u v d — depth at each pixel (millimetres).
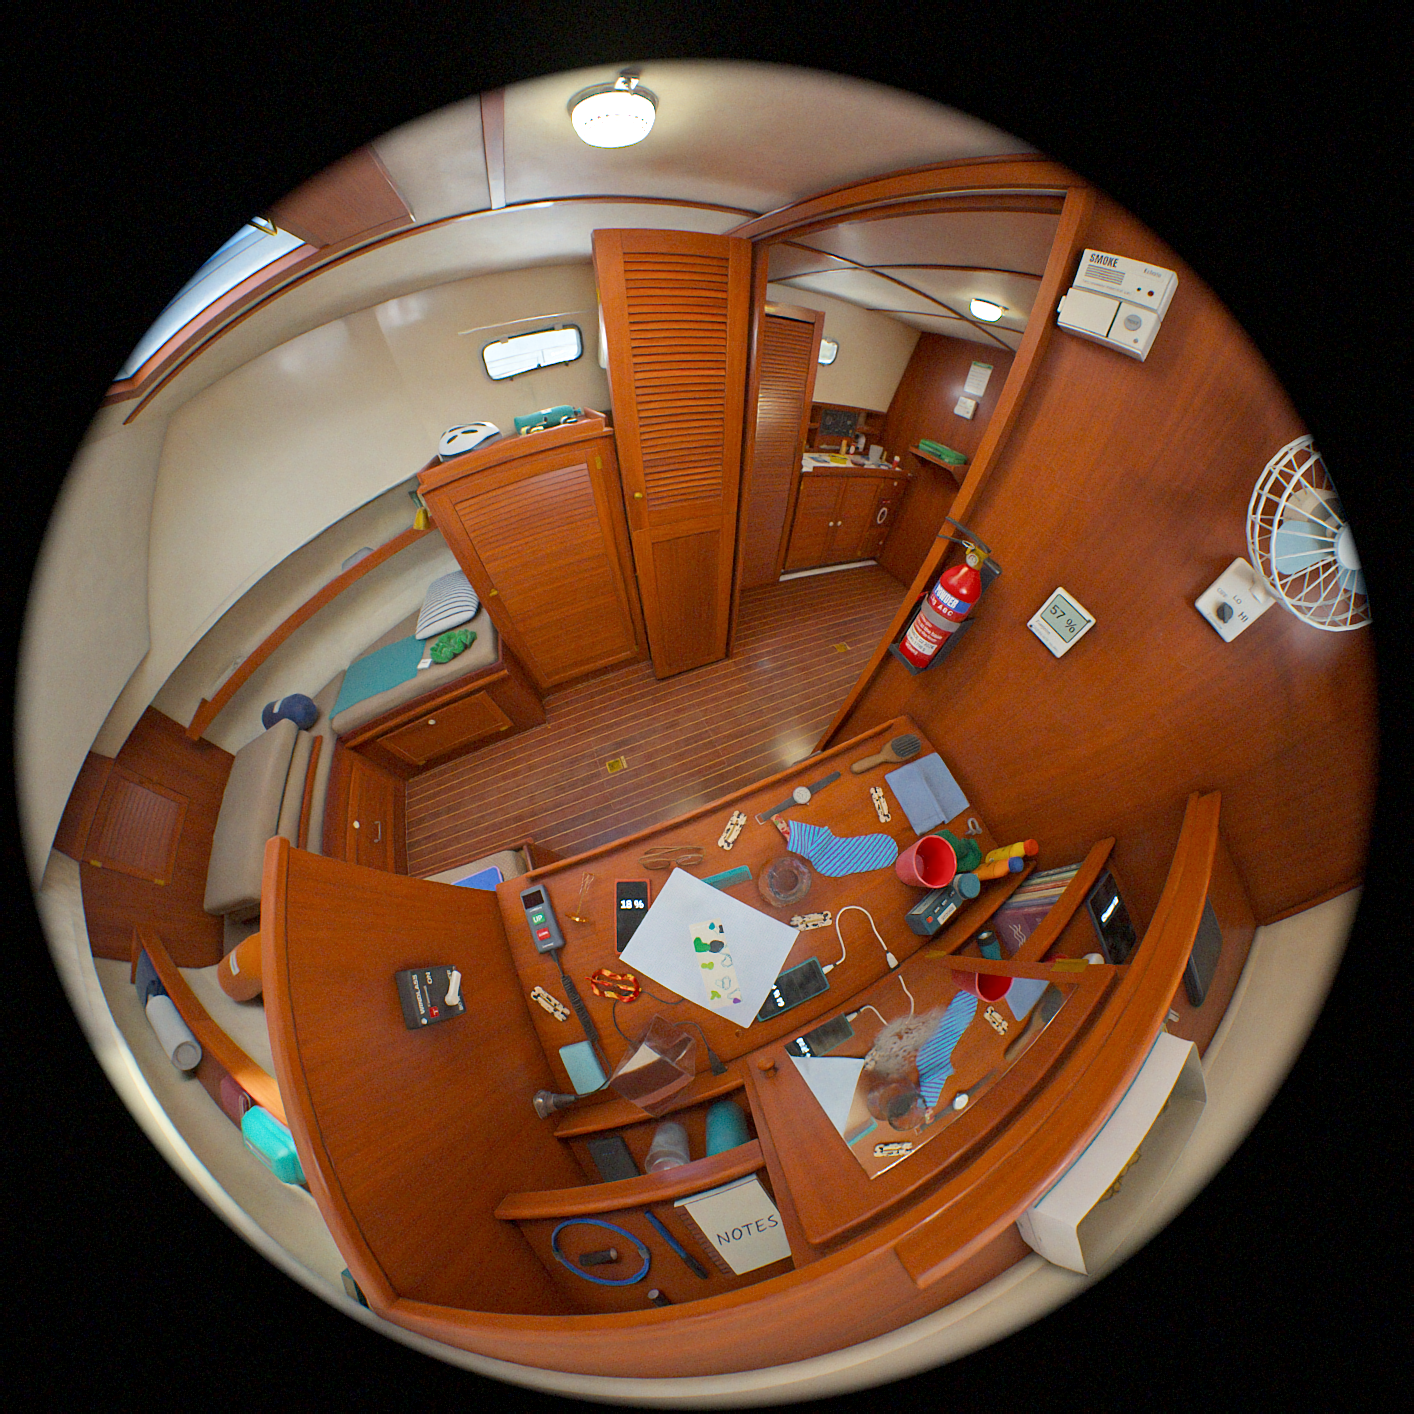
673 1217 155
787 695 1821
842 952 534
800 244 387
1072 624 334
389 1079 163
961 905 556
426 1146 137
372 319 322
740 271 408
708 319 526
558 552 1163
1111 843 326
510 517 960
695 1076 420
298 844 746
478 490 821
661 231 285
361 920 253
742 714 1759
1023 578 397
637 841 657
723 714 1760
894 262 364
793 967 520
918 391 1369
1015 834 561
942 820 644
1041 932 300
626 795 1536
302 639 1026
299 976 144
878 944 536
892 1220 70
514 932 553
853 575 2466
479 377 736
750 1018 475
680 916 580
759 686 1854
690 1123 345
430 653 1156
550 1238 120
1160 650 216
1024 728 494
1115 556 236
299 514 613
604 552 1255
